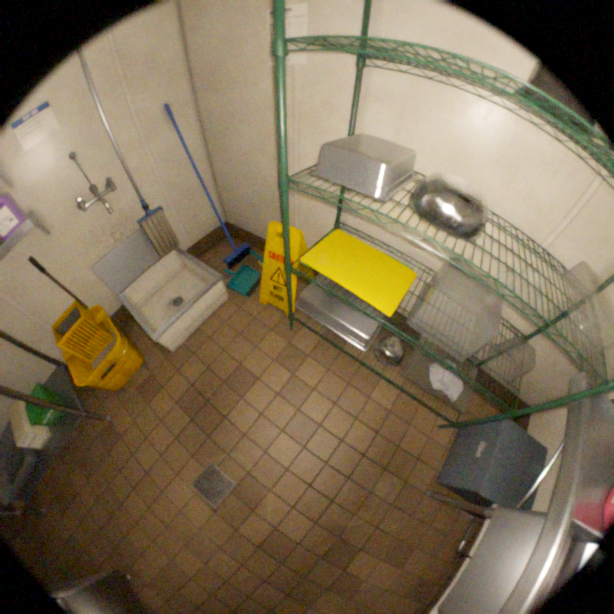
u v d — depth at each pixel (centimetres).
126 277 129.1
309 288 126.4
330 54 44.2
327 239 97.1
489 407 121.0
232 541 86.5
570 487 25.4
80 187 70.9
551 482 58.4
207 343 141.4
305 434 116.6
